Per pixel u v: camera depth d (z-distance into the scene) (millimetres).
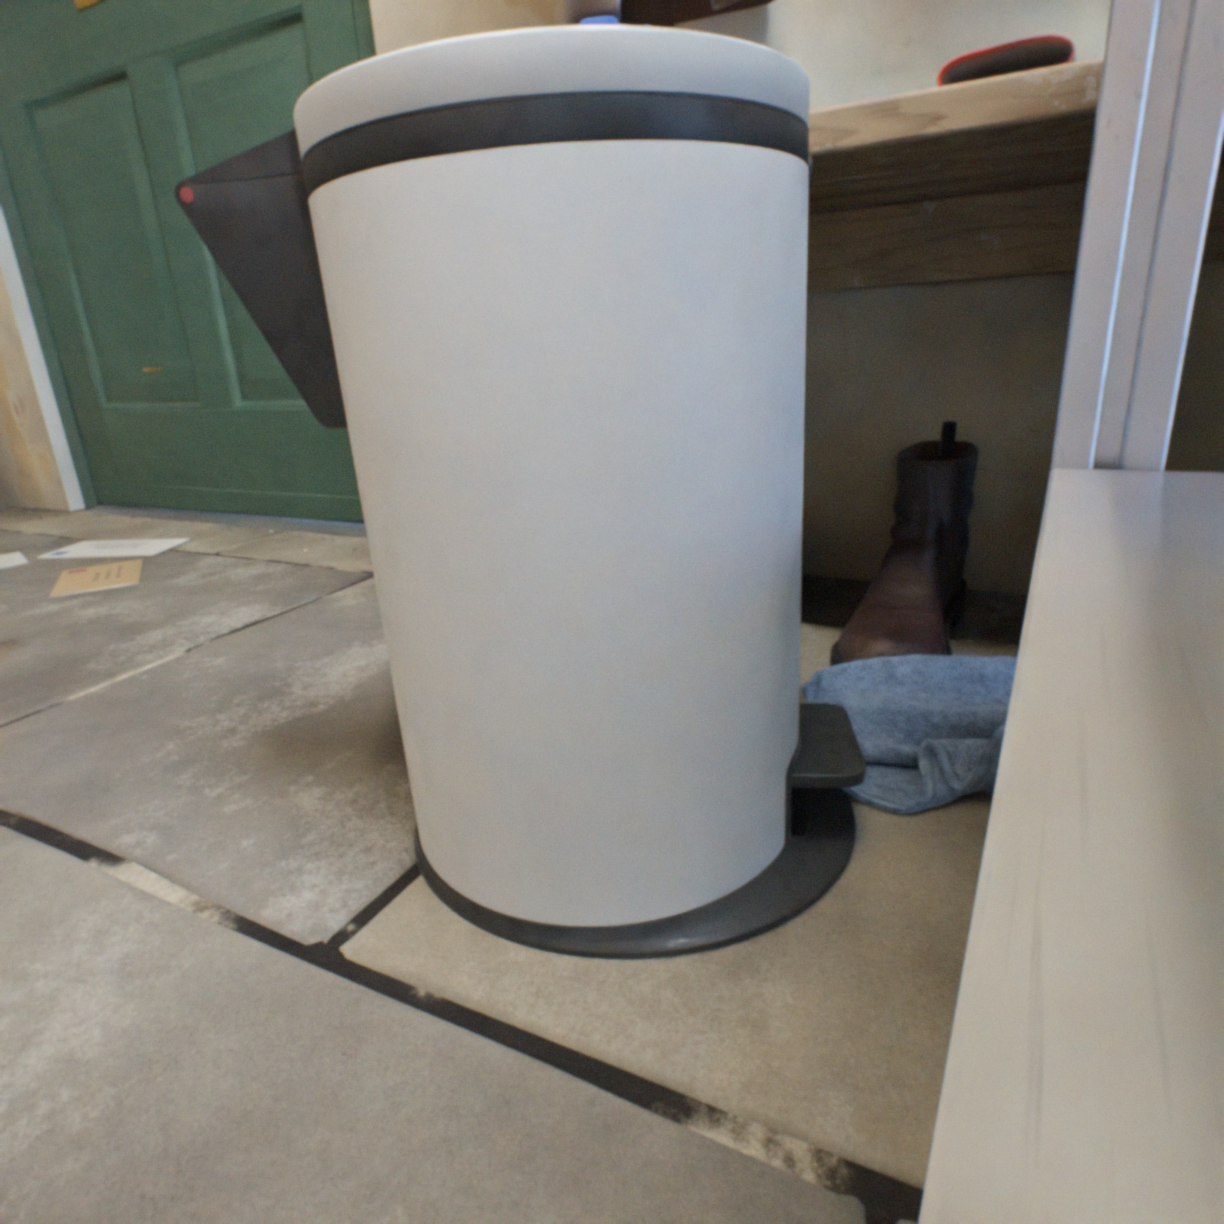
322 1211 308
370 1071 367
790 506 413
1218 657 187
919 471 780
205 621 1005
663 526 359
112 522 1658
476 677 390
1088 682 178
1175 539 280
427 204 317
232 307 1425
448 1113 344
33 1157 335
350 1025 392
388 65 304
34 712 780
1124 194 369
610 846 409
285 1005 407
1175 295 372
